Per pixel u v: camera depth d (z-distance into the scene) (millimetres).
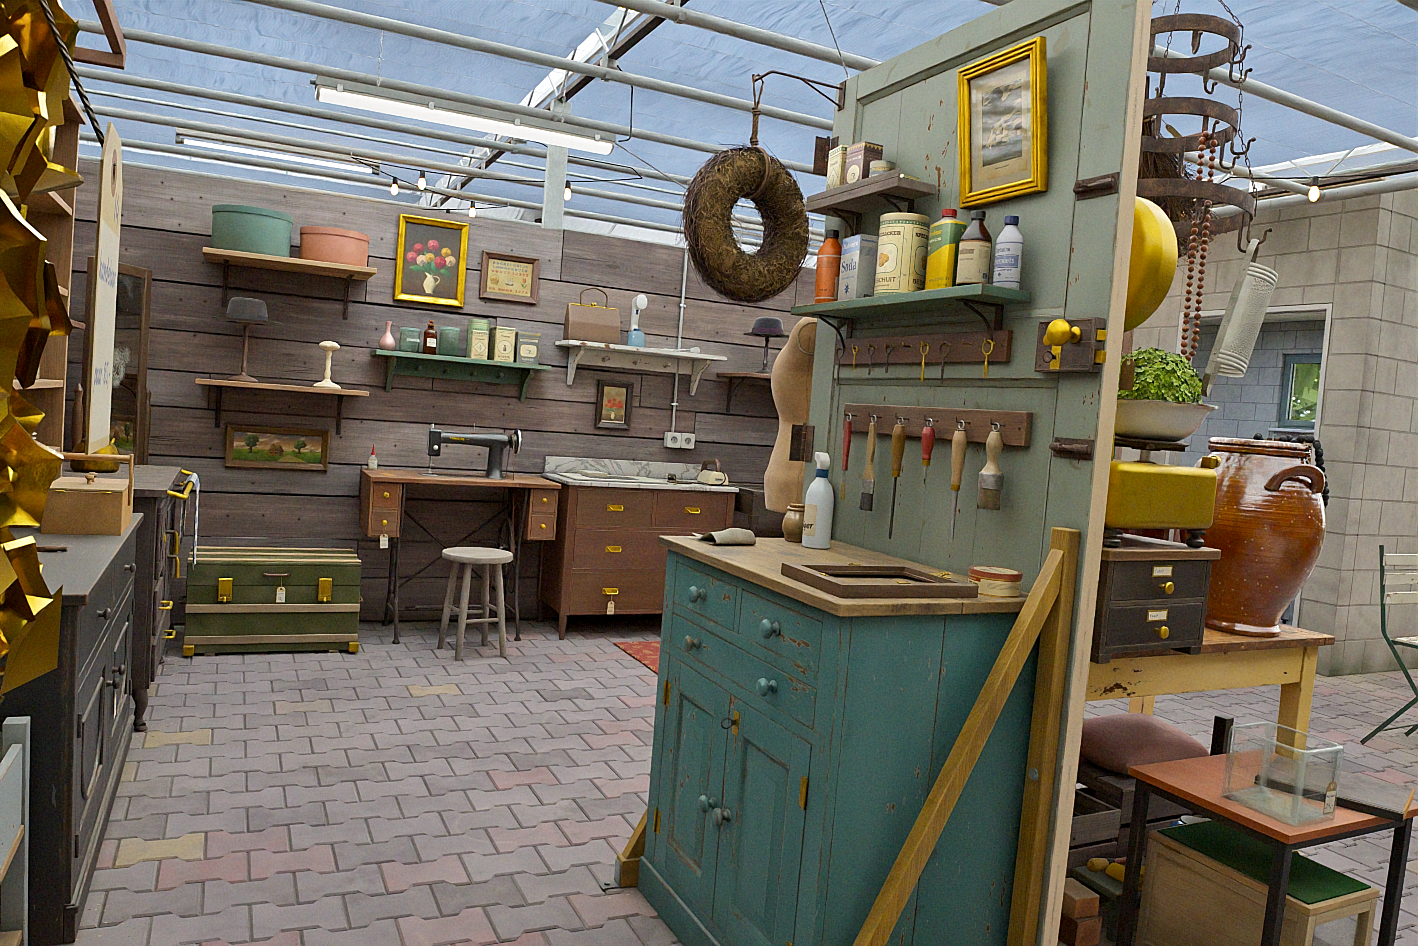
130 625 3017
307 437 4758
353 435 4862
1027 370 1981
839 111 2657
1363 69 4236
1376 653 5626
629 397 5440
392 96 4016
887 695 1754
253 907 2186
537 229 5168
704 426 5680
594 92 5531
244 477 4662
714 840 2089
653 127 6136
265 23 4793
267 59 4551
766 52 4719
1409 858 2956
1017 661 1802
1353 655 5528
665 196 8110
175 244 4451
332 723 3445
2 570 199
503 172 7705
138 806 2642
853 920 1766
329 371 4595
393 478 4529
